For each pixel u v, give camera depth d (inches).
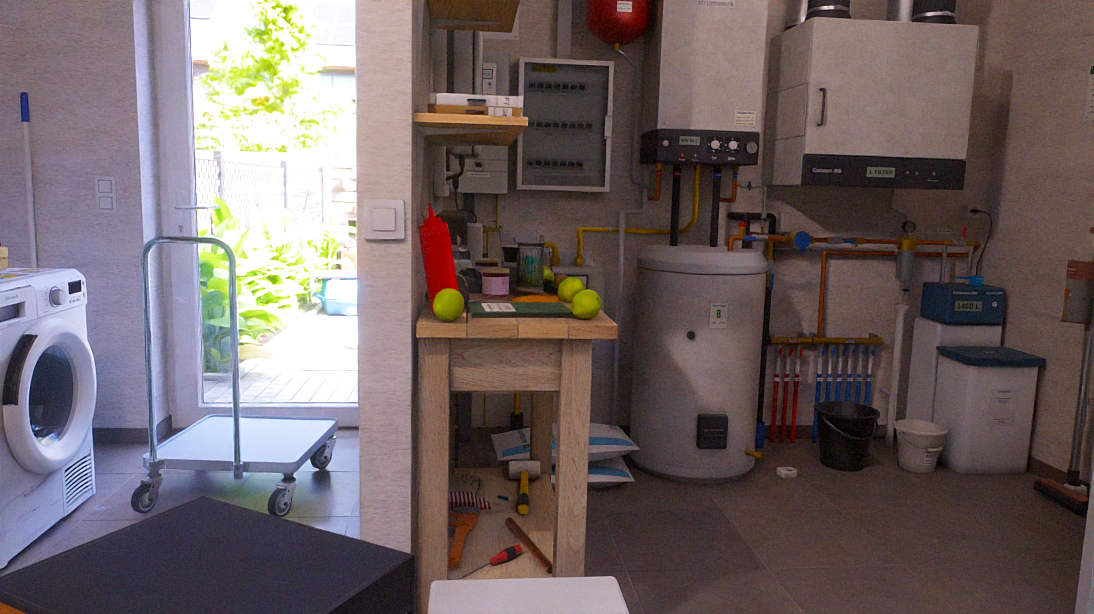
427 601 70.68
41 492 98.99
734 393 124.16
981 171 147.42
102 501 112.59
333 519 108.67
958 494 124.54
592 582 63.90
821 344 146.19
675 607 88.02
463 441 142.91
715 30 125.34
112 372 136.04
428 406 68.17
